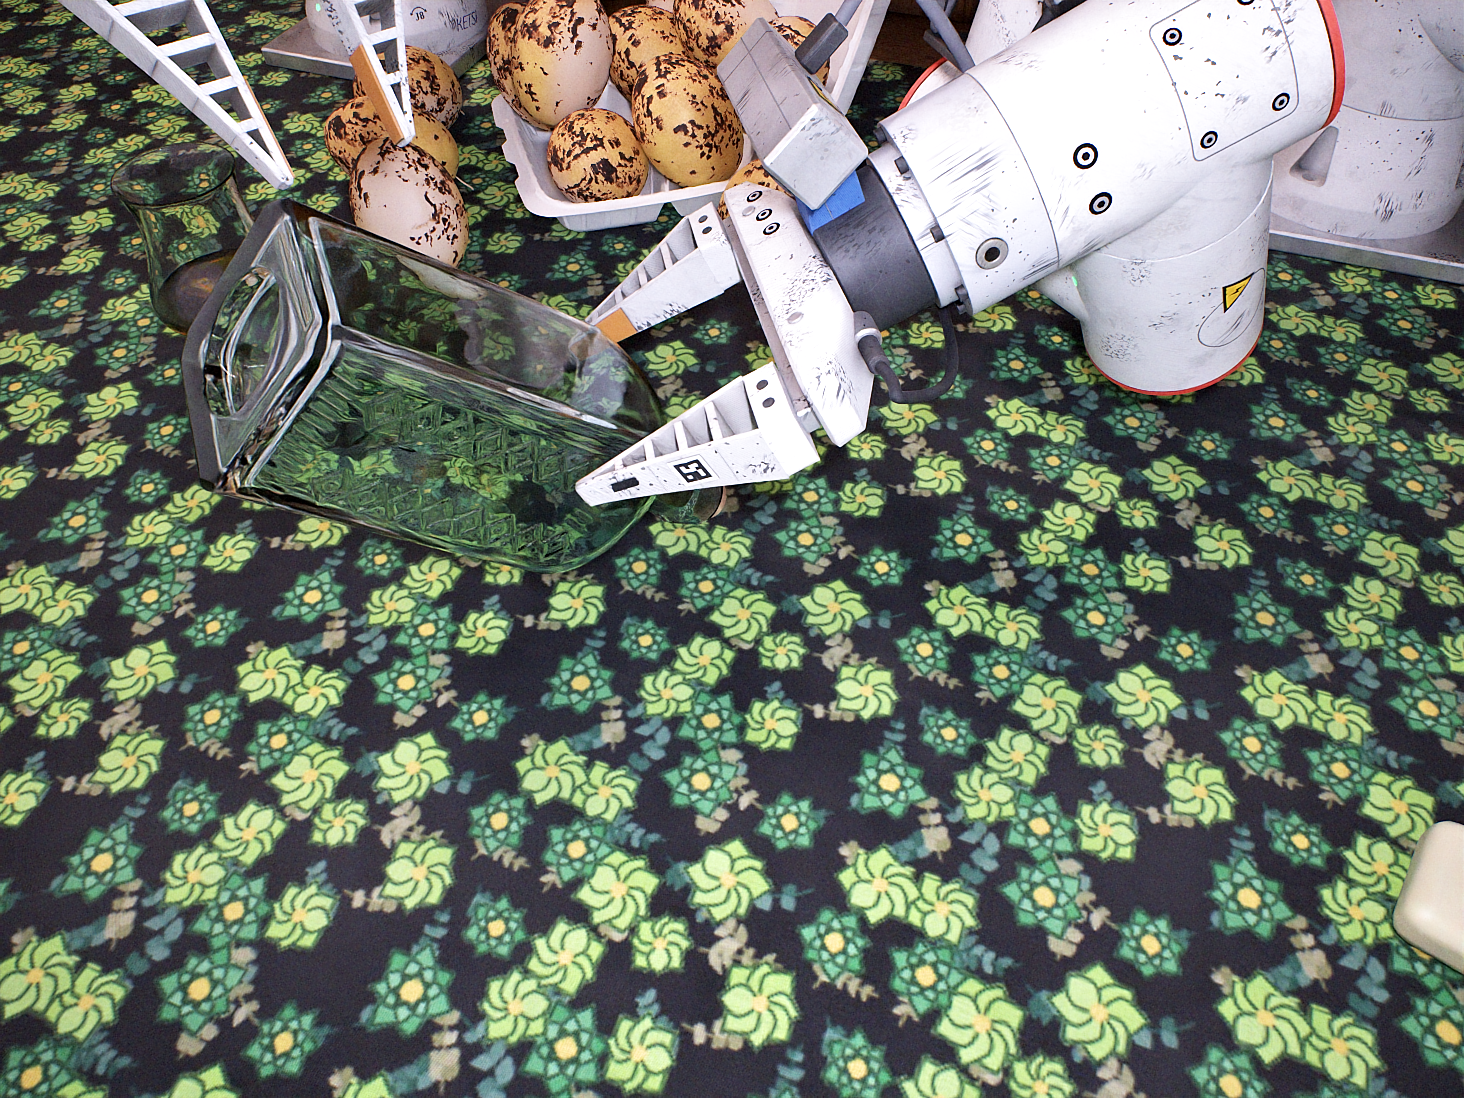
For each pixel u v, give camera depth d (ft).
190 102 1.107
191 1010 1.292
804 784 1.482
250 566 1.750
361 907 1.374
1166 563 1.734
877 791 1.474
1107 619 1.662
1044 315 2.162
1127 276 1.368
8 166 2.581
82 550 1.776
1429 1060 1.242
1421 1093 1.219
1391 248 2.220
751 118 1.132
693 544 1.771
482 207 2.443
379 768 1.505
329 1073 1.245
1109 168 1.155
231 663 1.624
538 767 1.503
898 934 1.344
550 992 1.302
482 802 1.469
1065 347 2.095
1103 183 1.164
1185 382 1.564
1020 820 1.443
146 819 1.457
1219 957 1.322
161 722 1.557
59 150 2.628
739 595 1.700
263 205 2.457
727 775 1.492
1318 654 1.615
